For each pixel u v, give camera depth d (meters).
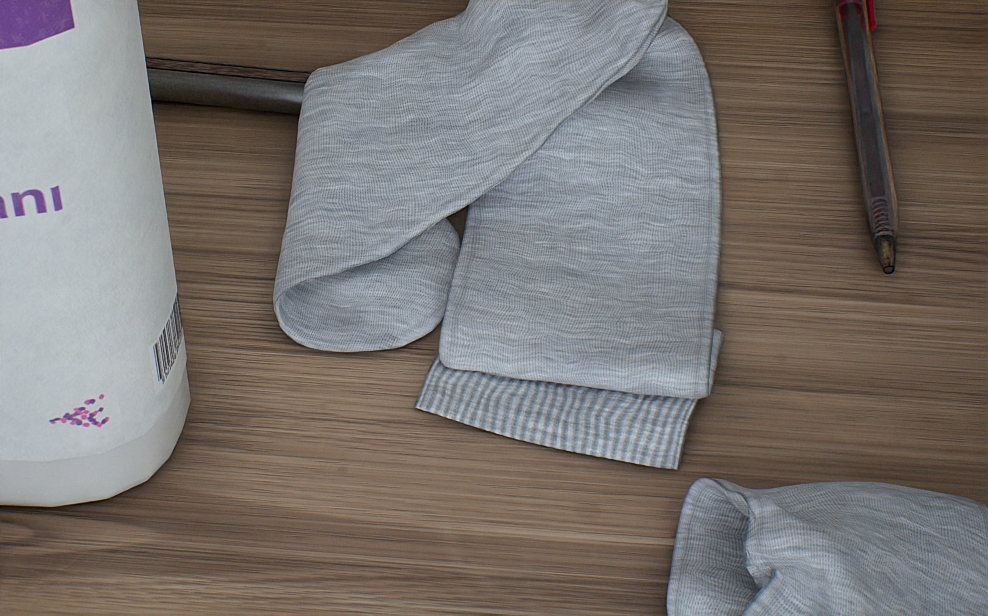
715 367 0.572
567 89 0.624
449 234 0.613
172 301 0.540
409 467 0.560
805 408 0.568
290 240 0.603
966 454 0.556
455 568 0.538
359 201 0.612
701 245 0.606
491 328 0.576
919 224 0.612
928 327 0.585
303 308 0.595
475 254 0.601
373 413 0.573
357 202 0.611
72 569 0.543
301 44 0.675
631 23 0.626
